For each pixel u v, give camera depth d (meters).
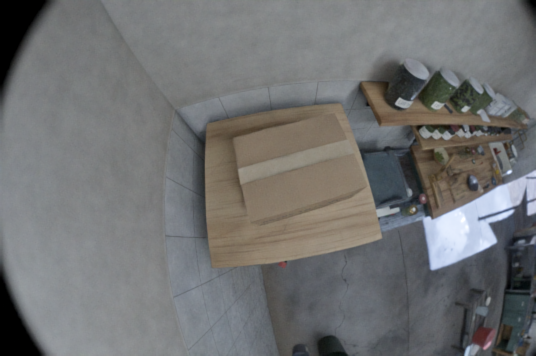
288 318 1.686
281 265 1.861
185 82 0.508
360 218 0.592
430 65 0.527
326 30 0.419
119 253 0.264
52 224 0.105
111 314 0.171
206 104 0.641
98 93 0.222
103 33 0.171
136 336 0.203
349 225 0.586
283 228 0.588
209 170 0.656
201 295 0.568
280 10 0.343
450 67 0.511
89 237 0.191
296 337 1.600
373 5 0.320
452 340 1.283
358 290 1.766
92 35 0.138
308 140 0.518
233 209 0.609
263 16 0.354
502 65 0.350
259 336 1.090
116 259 0.250
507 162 1.336
